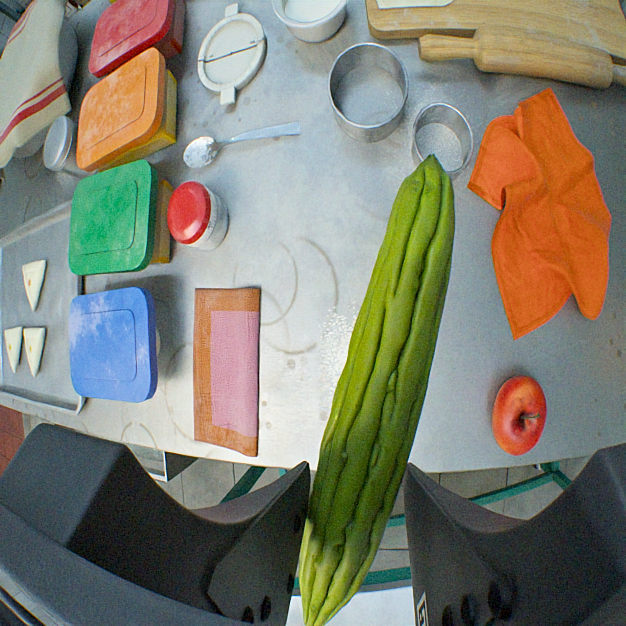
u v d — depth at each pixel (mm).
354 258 357
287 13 350
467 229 323
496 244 312
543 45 249
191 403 413
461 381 327
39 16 383
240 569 59
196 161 403
